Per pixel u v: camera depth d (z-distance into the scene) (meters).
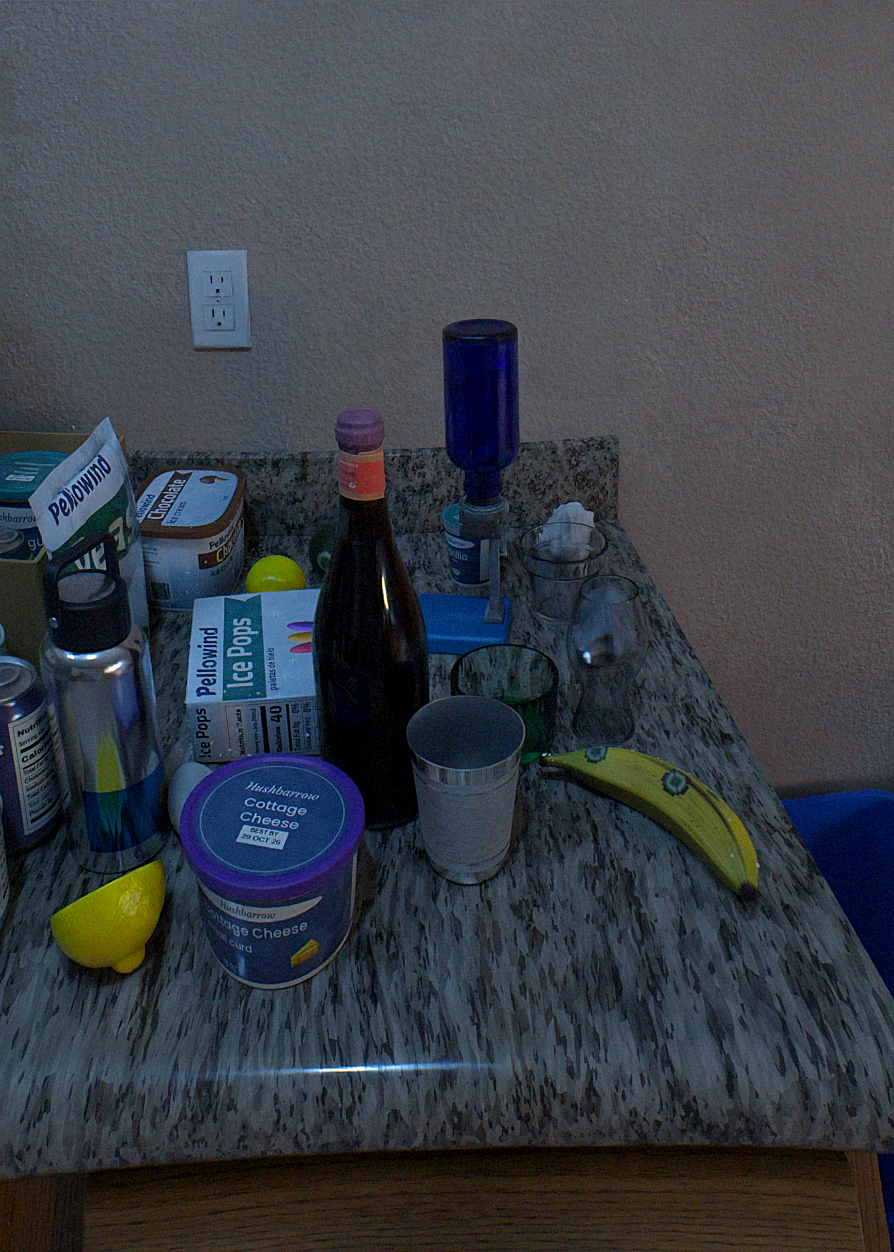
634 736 0.576
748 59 1.007
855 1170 0.375
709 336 0.995
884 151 1.003
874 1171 0.375
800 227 1.000
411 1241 0.354
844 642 0.979
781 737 0.975
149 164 1.003
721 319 0.996
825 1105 0.345
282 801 0.445
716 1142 0.343
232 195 1.002
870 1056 0.354
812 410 0.992
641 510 0.988
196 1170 0.361
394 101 1.005
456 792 0.441
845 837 0.921
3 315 0.996
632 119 1.004
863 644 0.979
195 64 1.007
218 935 0.395
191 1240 0.354
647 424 0.992
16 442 0.904
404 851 0.477
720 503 0.988
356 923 0.424
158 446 0.991
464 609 0.761
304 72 1.006
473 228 1.000
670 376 0.994
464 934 0.415
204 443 0.991
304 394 0.993
